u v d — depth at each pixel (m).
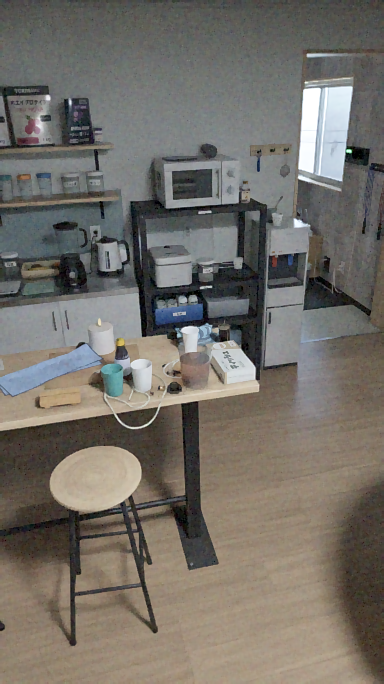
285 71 3.124
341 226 4.818
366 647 1.802
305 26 3.035
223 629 1.879
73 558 1.700
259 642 1.830
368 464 2.700
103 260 3.081
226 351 1.812
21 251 3.240
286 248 3.251
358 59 4.196
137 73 2.939
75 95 2.915
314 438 2.919
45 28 2.738
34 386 1.715
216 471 2.682
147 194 3.264
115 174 3.162
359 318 4.484
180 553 2.201
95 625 1.907
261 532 2.295
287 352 3.619
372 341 4.055
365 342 4.042
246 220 3.502
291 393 3.372
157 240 3.418
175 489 2.566
